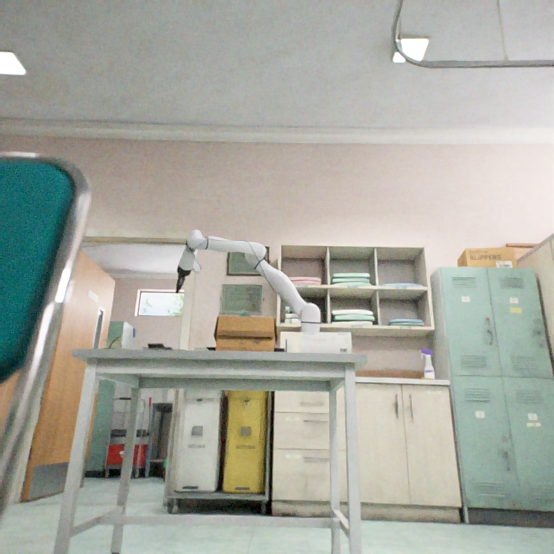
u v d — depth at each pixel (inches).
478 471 125.27
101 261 262.89
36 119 179.10
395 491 122.66
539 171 175.24
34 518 118.12
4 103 152.99
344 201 171.86
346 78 137.56
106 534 98.94
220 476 141.52
